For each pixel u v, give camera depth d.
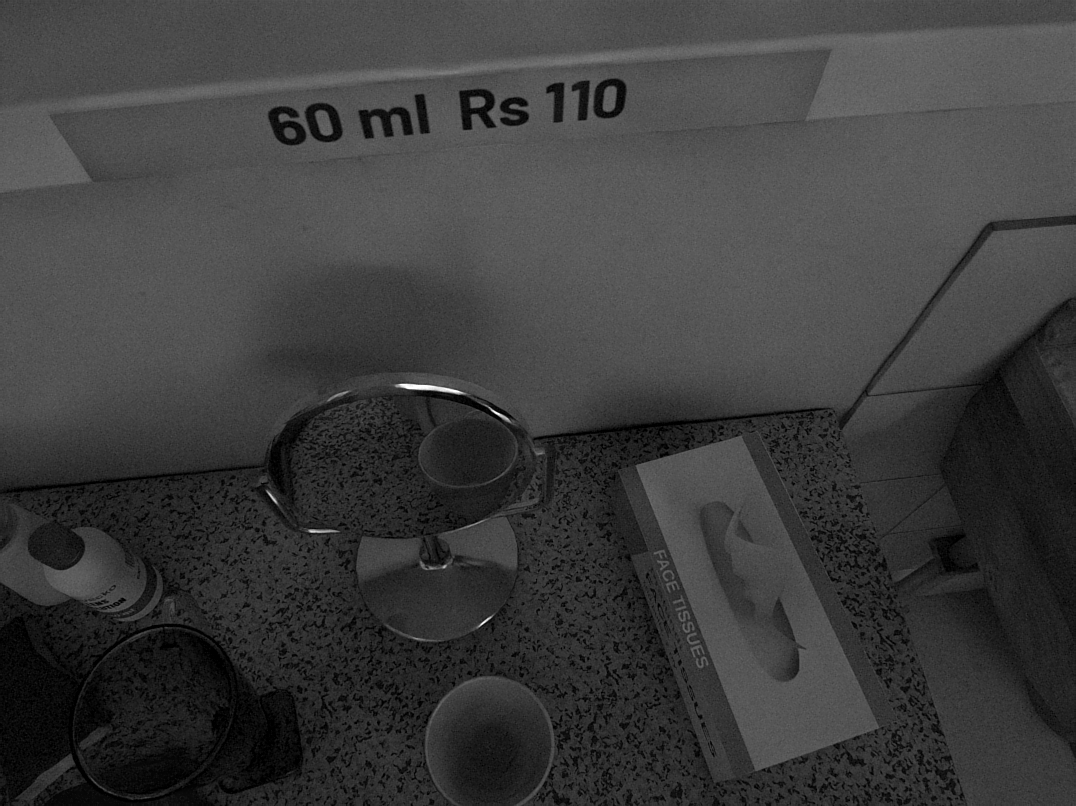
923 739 0.510
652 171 0.384
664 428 0.628
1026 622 0.635
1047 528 0.564
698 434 0.625
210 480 0.610
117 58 0.125
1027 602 0.622
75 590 0.482
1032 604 0.612
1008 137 0.388
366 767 0.506
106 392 0.505
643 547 0.528
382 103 0.126
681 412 0.623
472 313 0.473
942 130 0.380
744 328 0.522
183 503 0.600
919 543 1.033
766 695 0.469
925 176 0.408
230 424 0.560
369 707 0.525
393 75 0.123
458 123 0.131
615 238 0.426
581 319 0.492
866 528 0.584
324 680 0.534
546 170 0.376
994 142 0.390
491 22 0.128
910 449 0.730
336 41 0.126
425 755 0.451
